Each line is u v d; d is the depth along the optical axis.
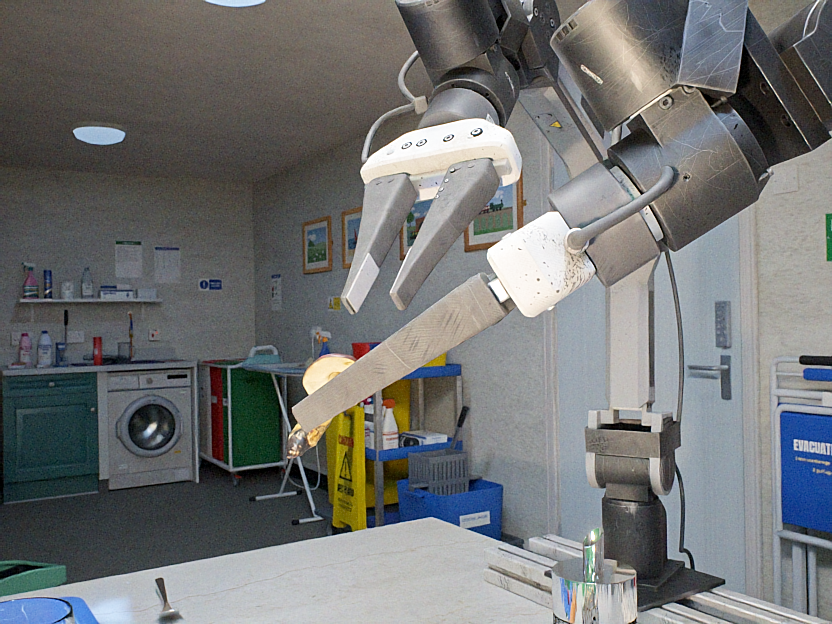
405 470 4.273
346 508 3.822
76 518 4.834
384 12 2.993
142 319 6.229
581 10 0.345
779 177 2.556
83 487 5.509
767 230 2.606
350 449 3.801
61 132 4.763
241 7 2.916
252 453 5.768
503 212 3.789
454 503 3.411
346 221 5.210
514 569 0.947
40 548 4.198
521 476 3.715
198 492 5.511
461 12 0.529
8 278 5.744
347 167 5.206
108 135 4.588
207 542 4.261
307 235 5.748
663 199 0.346
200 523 4.664
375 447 3.720
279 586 0.991
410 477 3.718
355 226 5.101
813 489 2.320
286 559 1.102
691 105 0.344
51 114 4.347
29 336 5.780
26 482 5.320
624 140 0.365
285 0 2.860
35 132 4.748
